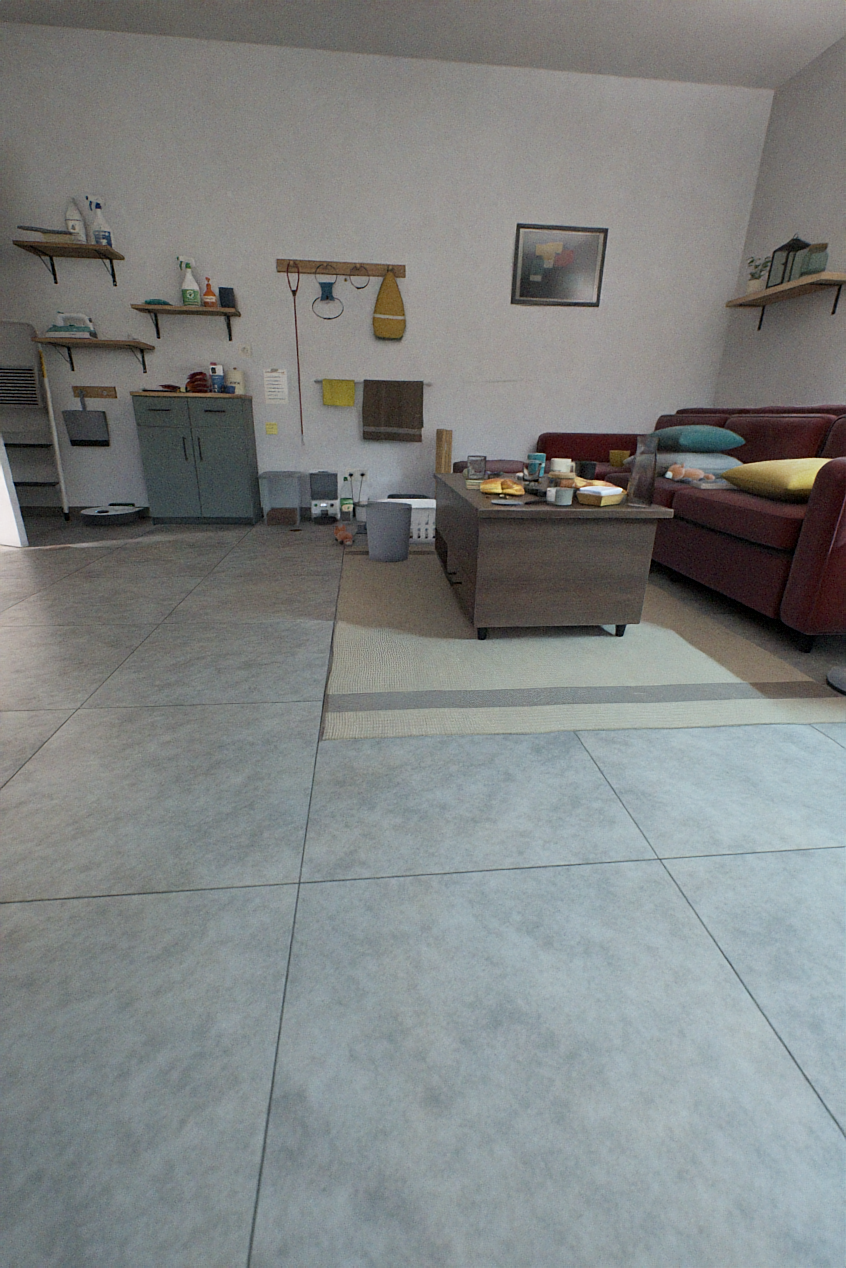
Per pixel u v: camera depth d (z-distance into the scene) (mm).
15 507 2869
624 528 1700
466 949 775
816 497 1648
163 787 1095
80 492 3779
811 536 1669
